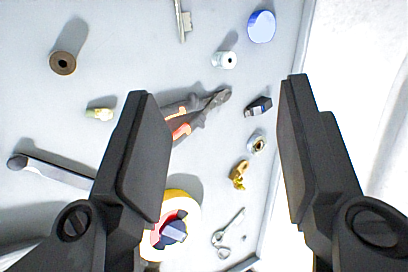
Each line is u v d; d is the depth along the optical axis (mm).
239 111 437
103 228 58
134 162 67
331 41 426
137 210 70
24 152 262
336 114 431
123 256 70
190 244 466
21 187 271
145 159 74
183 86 353
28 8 232
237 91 419
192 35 338
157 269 391
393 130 358
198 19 336
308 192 52
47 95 259
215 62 362
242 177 471
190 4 323
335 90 429
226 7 356
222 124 422
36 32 239
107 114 285
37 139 266
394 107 357
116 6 272
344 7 404
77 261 51
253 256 617
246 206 537
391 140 360
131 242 69
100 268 53
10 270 59
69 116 278
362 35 386
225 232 508
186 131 352
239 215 521
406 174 326
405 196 330
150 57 313
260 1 390
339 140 63
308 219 58
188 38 336
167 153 95
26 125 256
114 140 68
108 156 65
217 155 437
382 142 372
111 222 61
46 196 289
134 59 302
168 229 369
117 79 297
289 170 70
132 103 76
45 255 54
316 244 57
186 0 318
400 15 353
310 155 54
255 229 588
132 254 71
